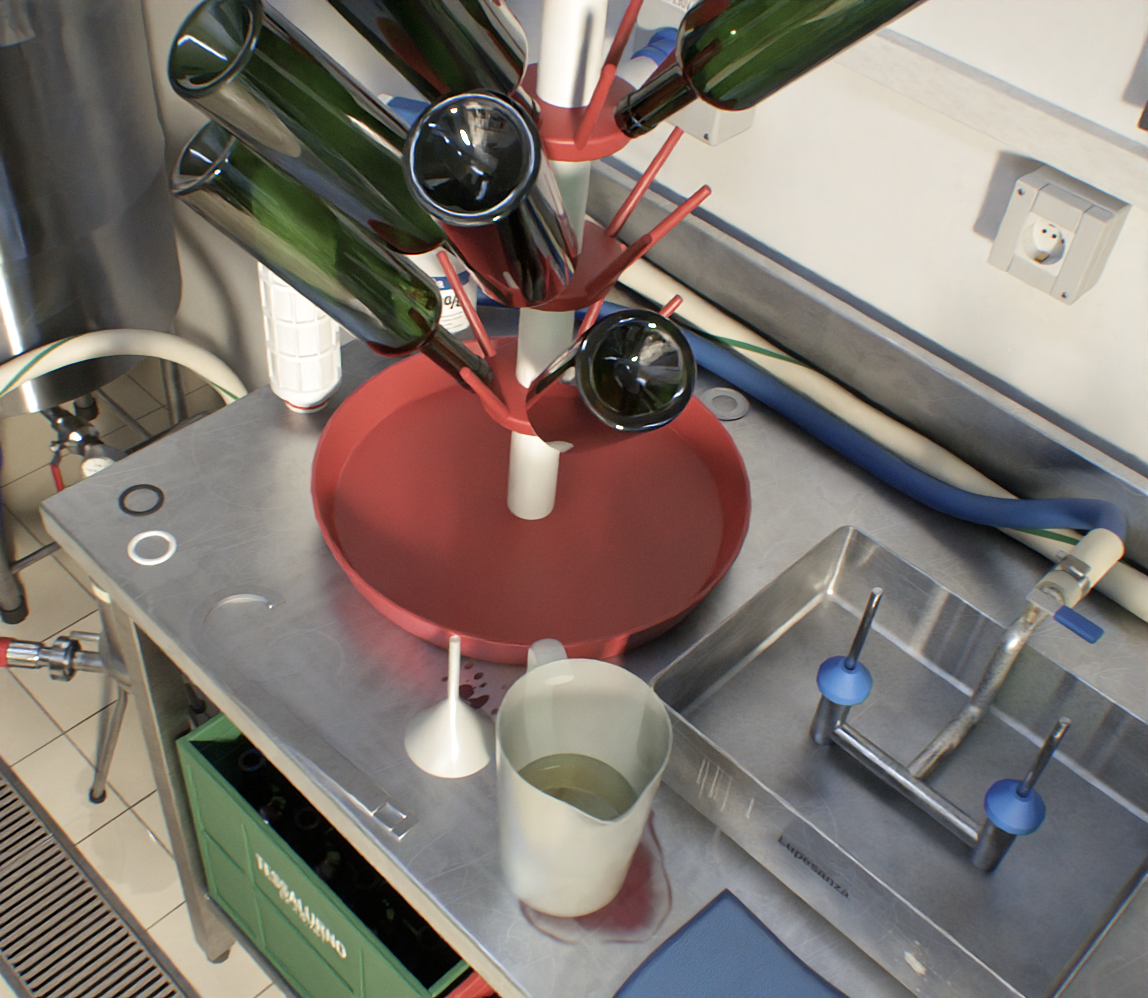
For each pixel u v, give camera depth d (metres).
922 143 1.221
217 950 1.782
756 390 1.357
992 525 1.228
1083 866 1.000
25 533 2.338
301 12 1.817
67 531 1.180
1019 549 1.250
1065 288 1.131
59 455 2.077
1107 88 1.075
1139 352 1.166
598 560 1.192
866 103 1.244
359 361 1.370
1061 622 0.984
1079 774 1.058
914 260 1.290
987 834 0.967
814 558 1.104
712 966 0.937
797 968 0.940
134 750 2.046
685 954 0.941
